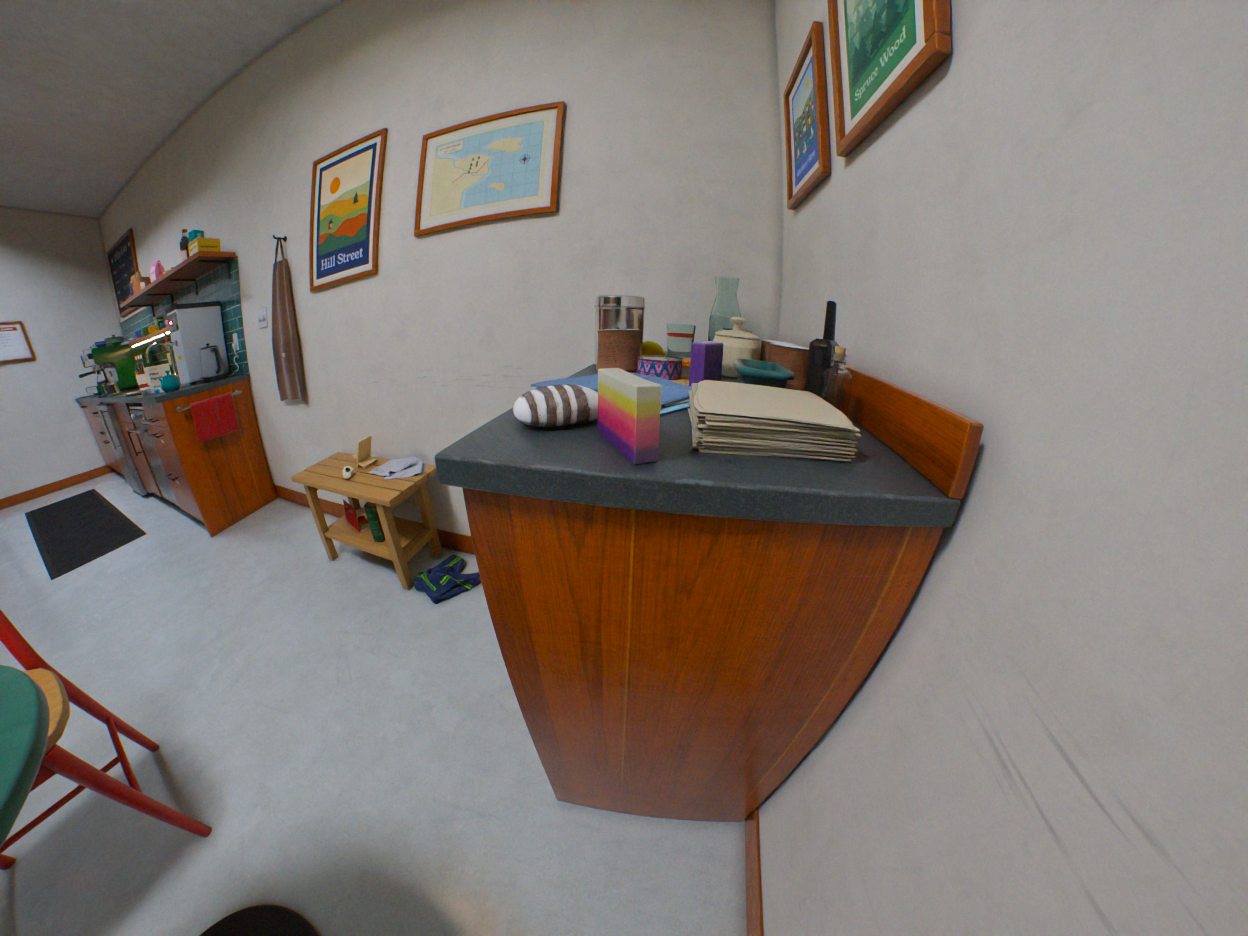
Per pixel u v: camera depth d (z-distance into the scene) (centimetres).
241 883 26.8
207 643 75.1
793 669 35.0
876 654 33.0
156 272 123.1
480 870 44.7
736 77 78.8
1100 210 9.6
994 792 12.7
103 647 54.3
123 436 131.4
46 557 73.5
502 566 35.2
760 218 97.9
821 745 41.6
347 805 49.6
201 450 124.9
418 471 134.2
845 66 35.1
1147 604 7.8
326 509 175.3
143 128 83.1
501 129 94.7
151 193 115.5
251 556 126.4
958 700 19.8
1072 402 13.7
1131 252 8.5
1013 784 11.7
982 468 23.3
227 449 142.8
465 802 59.6
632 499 28.8
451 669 100.3
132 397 104.2
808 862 30.3
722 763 45.4
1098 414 11.8
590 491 29.2
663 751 45.4
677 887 44.7
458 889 39.9
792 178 76.8
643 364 63.8
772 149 87.8
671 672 37.3
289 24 71.2
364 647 99.4
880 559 28.8
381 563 145.3
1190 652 5.6
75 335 135.1
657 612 34.2
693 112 86.7
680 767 47.3
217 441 135.4
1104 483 11.2
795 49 56.4
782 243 98.9
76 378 141.3
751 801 52.1
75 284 126.6
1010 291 18.5
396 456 150.8
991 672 17.3
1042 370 16.2
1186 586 6.3
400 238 114.9
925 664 25.9
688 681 37.6
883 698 31.1
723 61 76.8
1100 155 8.7
